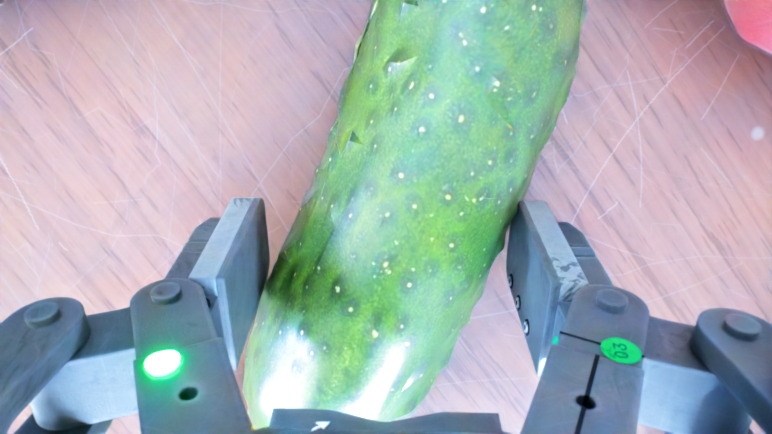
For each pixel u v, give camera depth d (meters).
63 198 0.160
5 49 0.154
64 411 0.098
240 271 0.120
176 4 0.154
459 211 0.118
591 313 0.097
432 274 0.120
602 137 0.165
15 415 0.083
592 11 0.160
